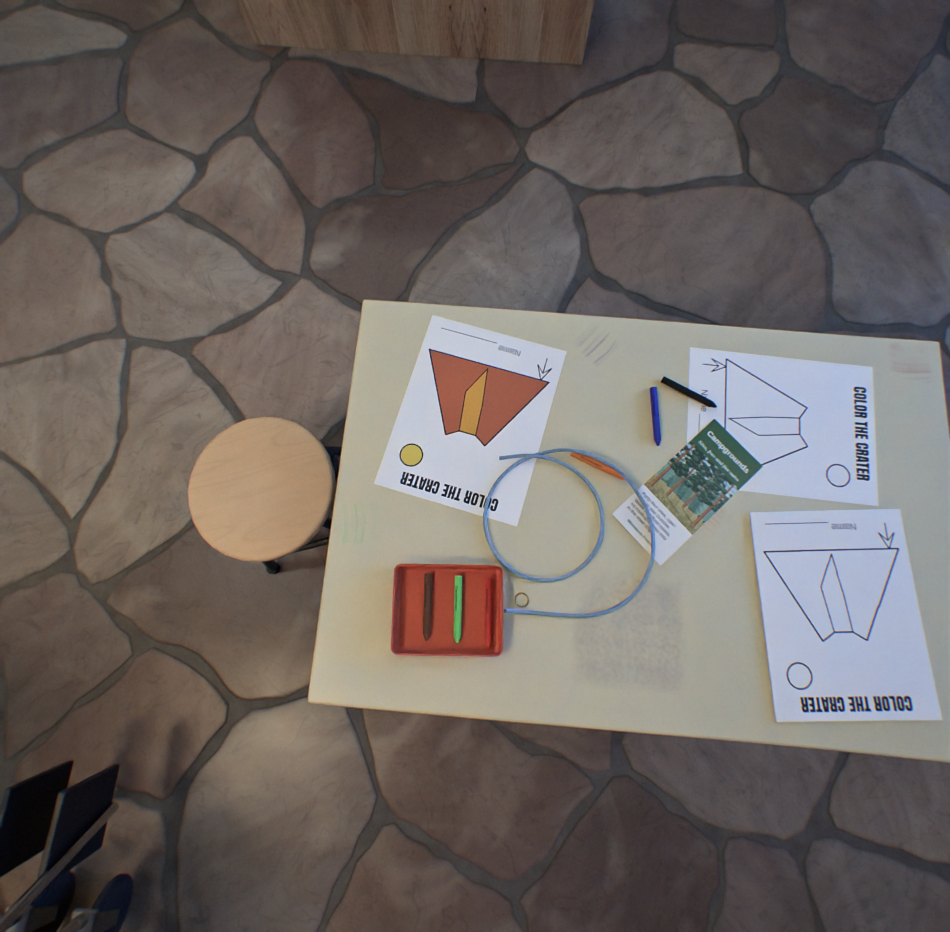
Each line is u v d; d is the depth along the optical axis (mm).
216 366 1437
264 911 1168
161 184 1558
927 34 1651
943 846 1188
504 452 806
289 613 1300
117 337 1460
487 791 1215
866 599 753
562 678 739
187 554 1331
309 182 1556
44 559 1331
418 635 749
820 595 755
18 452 1390
